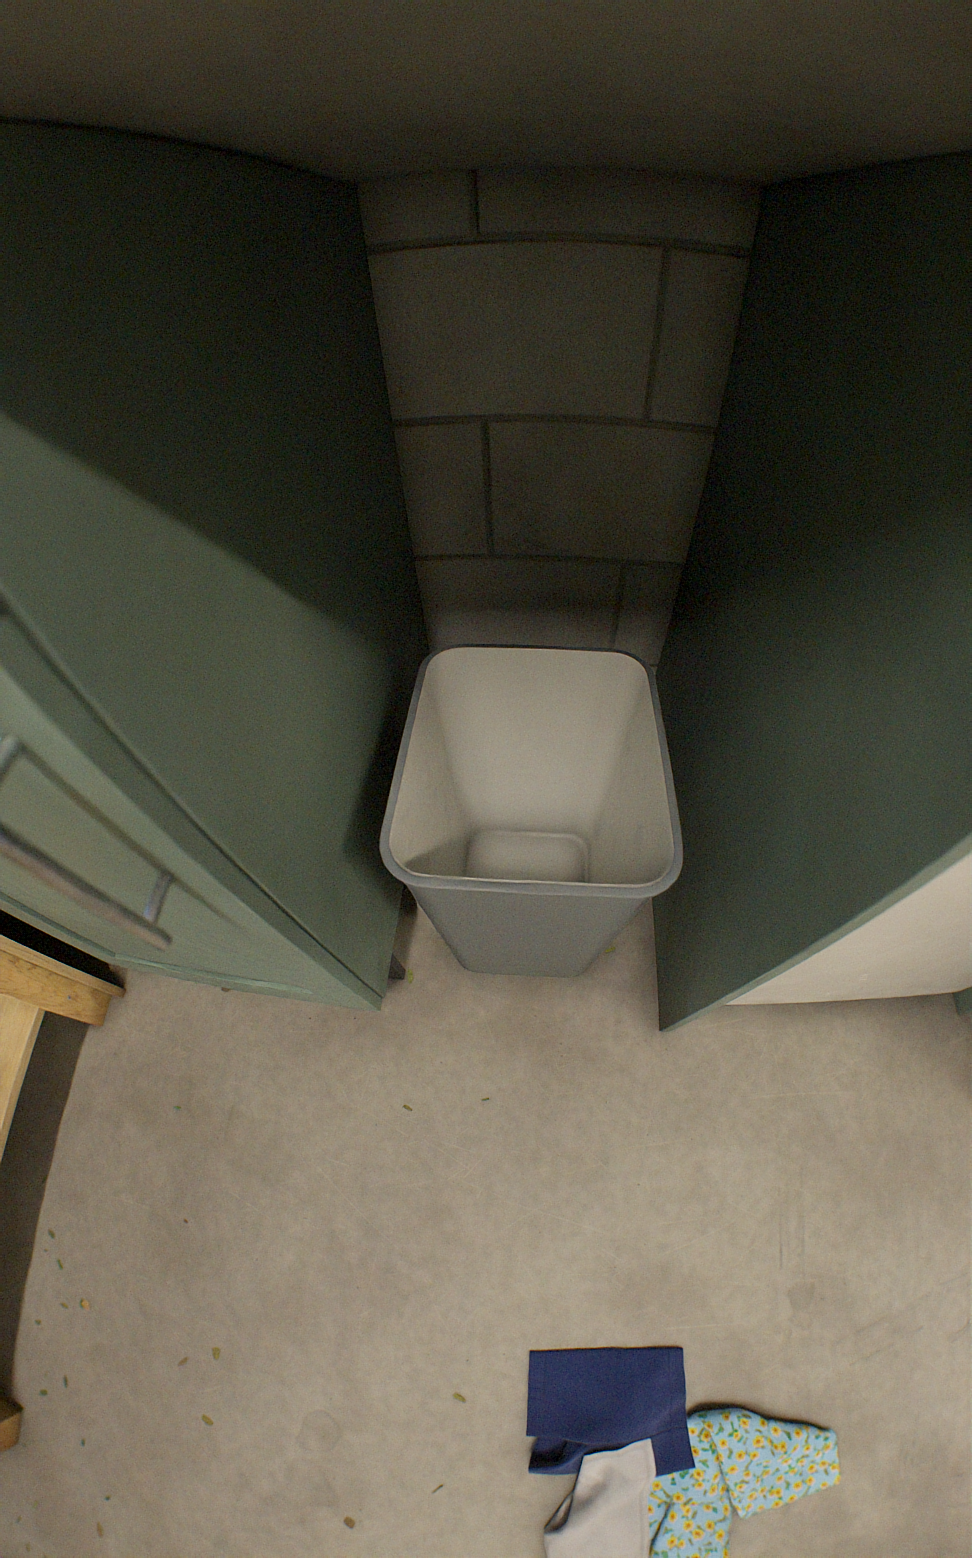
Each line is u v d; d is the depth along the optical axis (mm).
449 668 589
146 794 212
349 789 494
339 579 425
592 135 190
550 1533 312
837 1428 353
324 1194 588
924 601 209
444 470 574
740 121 136
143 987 756
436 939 793
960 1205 487
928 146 102
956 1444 296
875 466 231
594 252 346
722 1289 489
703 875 570
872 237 171
